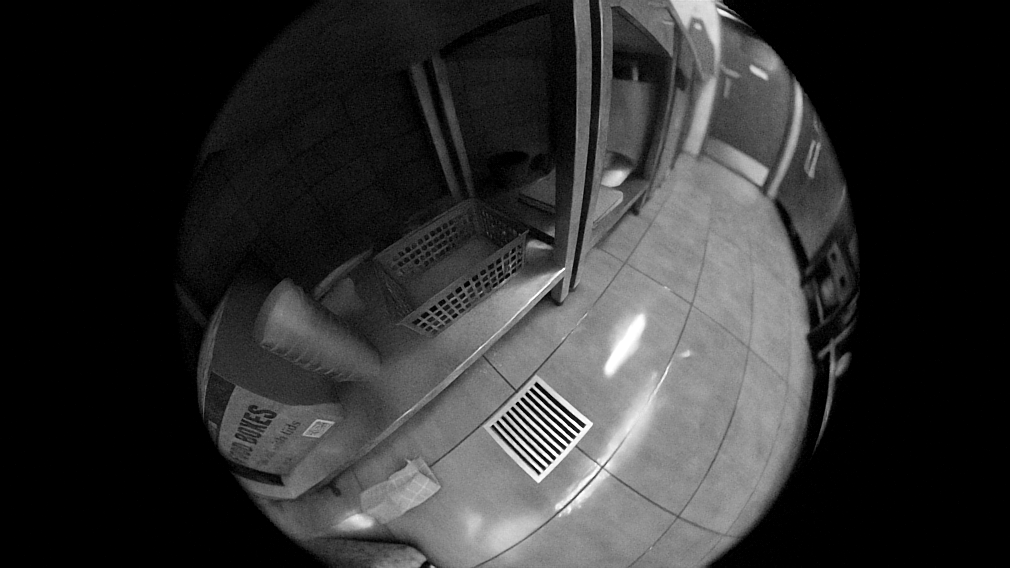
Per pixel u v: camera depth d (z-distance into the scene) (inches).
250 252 8.64
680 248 27.57
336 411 10.18
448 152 24.30
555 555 7.28
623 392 16.86
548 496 11.73
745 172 47.38
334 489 9.79
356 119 13.61
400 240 16.00
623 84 20.28
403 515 10.01
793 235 24.09
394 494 10.32
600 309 23.10
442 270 19.23
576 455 13.92
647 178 27.32
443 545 8.12
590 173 12.42
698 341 18.17
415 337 14.98
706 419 12.66
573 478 12.56
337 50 3.10
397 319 11.23
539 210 23.85
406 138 19.14
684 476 9.76
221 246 6.36
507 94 24.03
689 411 13.85
